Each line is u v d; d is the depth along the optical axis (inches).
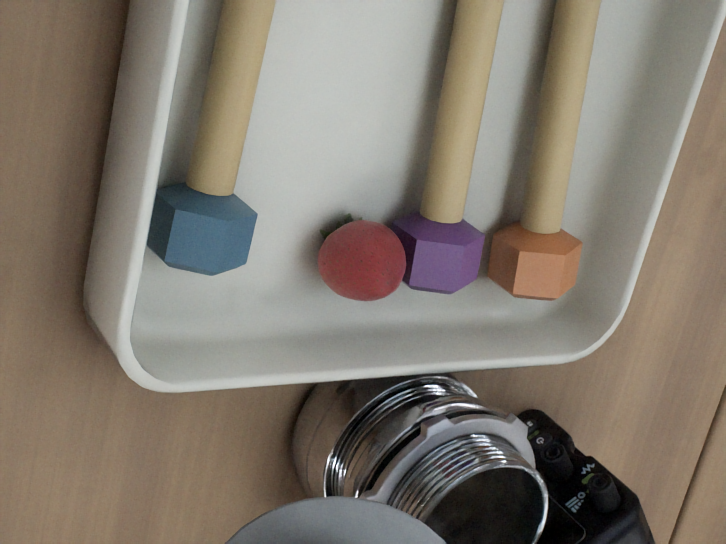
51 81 14.07
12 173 14.30
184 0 13.06
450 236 16.13
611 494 17.88
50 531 16.51
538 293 17.13
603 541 17.83
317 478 17.11
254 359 15.79
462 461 15.96
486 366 17.12
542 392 19.63
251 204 15.62
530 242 16.99
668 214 19.28
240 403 17.06
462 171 16.01
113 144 14.26
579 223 18.20
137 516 17.05
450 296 17.70
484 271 17.80
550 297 17.15
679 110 16.95
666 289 19.94
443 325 17.64
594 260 18.21
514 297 18.26
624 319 19.79
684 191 19.24
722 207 19.75
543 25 16.53
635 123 17.55
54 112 14.23
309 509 9.01
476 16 15.35
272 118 15.27
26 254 14.77
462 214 16.36
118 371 15.99
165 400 16.49
